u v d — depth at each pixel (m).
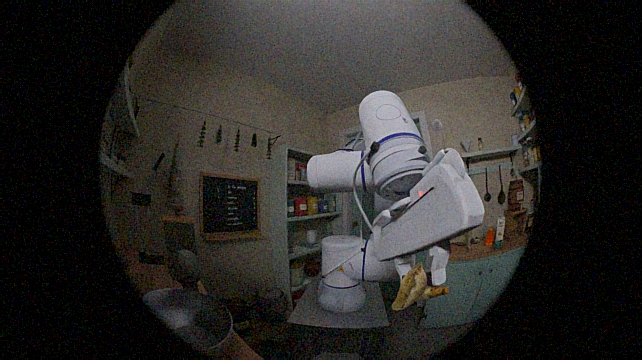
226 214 1.085
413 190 0.180
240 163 1.245
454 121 1.243
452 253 0.864
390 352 0.586
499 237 0.595
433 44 0.856
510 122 0.781
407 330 0.816
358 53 1.133
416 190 0.173
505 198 0.789
